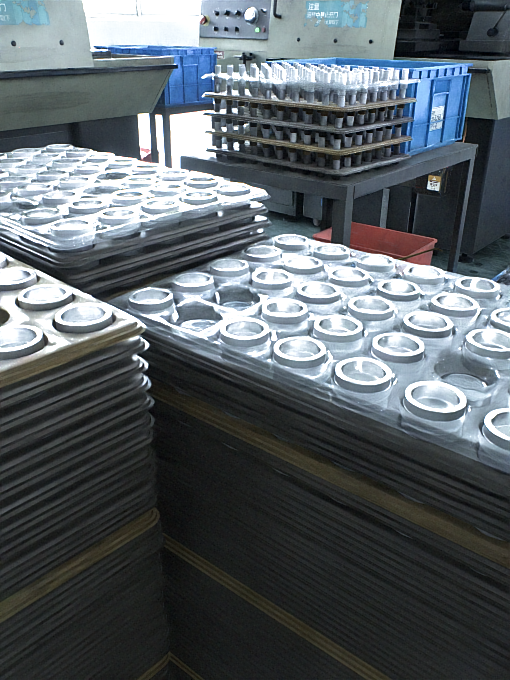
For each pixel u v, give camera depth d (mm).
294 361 467
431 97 1535
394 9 2453
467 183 1746
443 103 1600
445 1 3110
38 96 2096
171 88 2550
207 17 3055
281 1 2759
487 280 618
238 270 637
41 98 2113
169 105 2558
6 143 2236
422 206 2868
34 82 2031
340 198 1284
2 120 2087
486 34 2609
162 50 2451
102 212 644
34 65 1970
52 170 827
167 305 567
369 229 1970
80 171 834
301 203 3357
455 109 1664
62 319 461
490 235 2909
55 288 508
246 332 533
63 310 463
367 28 2540
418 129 1538
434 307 566
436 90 1720
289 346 499
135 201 698
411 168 1455
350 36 2594
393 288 617
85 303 475
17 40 1914
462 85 1651
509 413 408
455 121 1686
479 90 2410
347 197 1283
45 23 1971
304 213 3319
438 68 1508
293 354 499
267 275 638
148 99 2495
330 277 625
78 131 2412
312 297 575
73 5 2031
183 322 562
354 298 573
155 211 663
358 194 1307
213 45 3081
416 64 1731
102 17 9591
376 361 465
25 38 1932
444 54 2700
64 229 590
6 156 918
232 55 3027
